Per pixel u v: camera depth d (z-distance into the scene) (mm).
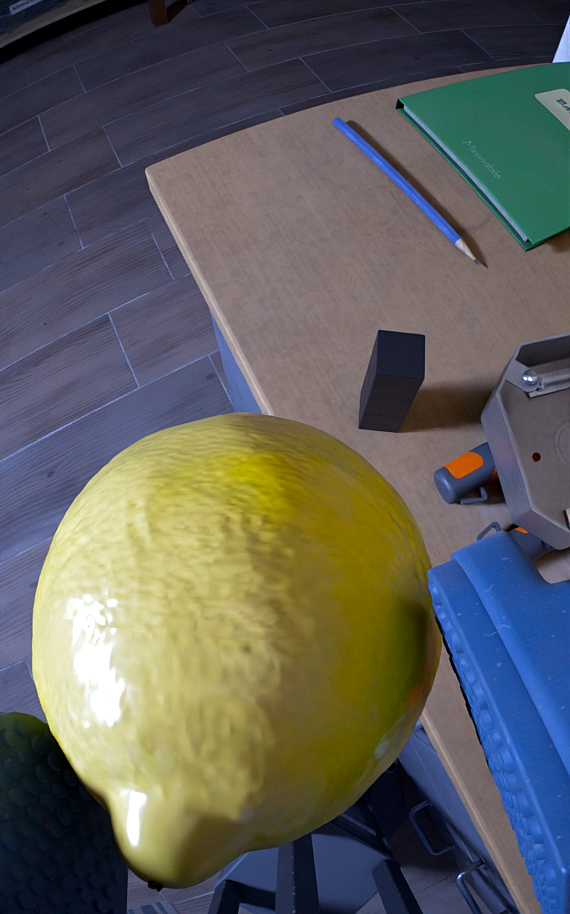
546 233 371
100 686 67
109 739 66
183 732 64
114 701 66
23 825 66
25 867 61
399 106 412
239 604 69
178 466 82
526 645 51
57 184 1419
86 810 83
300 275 374
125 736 65
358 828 696
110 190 1408
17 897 54
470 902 514
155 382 1274
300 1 1649
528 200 378
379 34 1595
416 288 373
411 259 378
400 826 1046
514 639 53
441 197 392
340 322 366
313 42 1574
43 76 1555
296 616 70
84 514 83
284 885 415
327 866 627
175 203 389
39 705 1099
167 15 1631
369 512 83
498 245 383
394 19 1626
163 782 64
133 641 68
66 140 1463
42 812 72
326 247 379
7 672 1114
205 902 992
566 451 323
